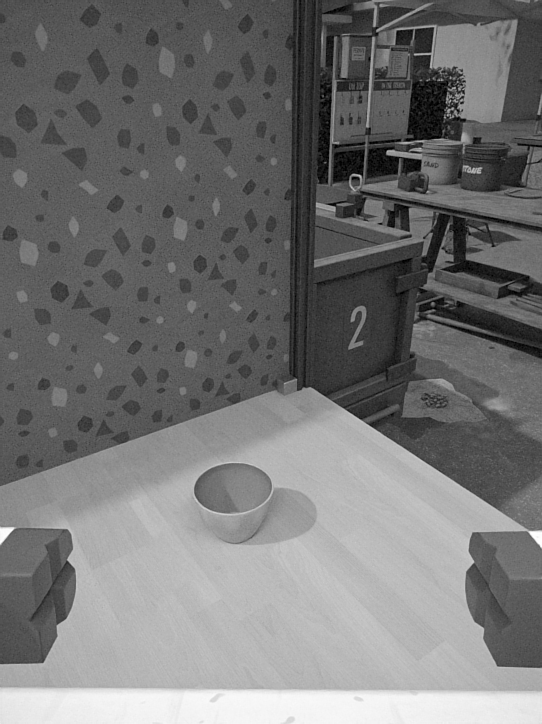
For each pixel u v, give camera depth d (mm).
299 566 661
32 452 802
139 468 829
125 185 731
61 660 556
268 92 796
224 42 733
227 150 794
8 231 672
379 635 579
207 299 872
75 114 665
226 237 848
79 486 793
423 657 556
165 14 679
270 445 878
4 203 658
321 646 568
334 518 732
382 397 1550
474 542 106
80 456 850
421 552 679
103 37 650
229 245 857
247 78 770
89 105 670
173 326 855
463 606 610
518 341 3073
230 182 816
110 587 635
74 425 824
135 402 869
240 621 595
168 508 751
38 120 645
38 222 687
